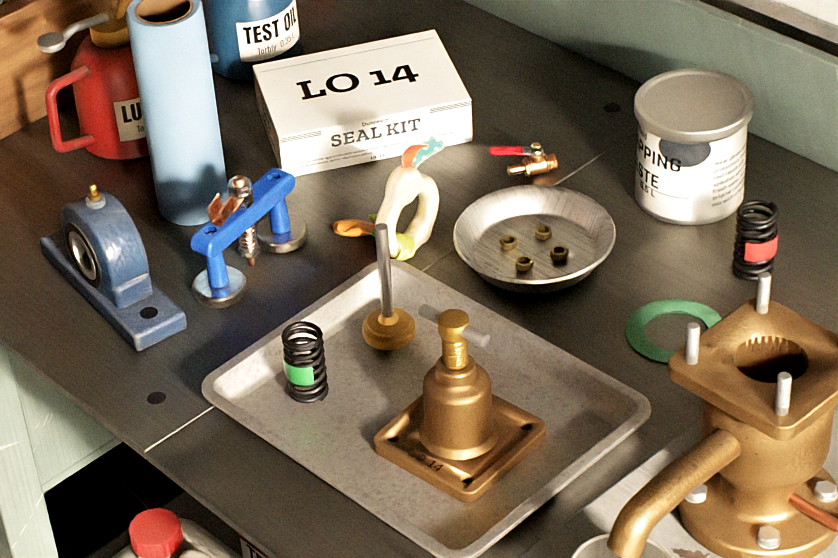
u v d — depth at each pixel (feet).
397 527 4.382
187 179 5.354
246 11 5.841
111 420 4.881
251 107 5.886
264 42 5.913
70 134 5.882
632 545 3.989
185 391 4.934
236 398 4.867
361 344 4.977
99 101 5.623
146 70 5.154
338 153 5.563
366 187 5.512
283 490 4.626
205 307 5.182
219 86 5.994
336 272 5.234
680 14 5.485
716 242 5.153
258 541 4.512
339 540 4.483
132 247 5.060
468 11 6.161
